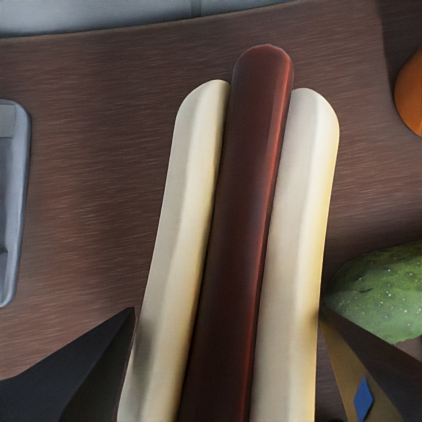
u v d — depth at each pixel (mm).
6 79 257
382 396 81
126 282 236
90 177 247
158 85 258
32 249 239
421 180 250
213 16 267
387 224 245
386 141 254
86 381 87
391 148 253
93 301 234
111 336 107
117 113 254
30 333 231
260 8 268
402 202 247
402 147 253
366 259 211
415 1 270
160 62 261
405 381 84
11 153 242
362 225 245
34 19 262
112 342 105
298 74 261
